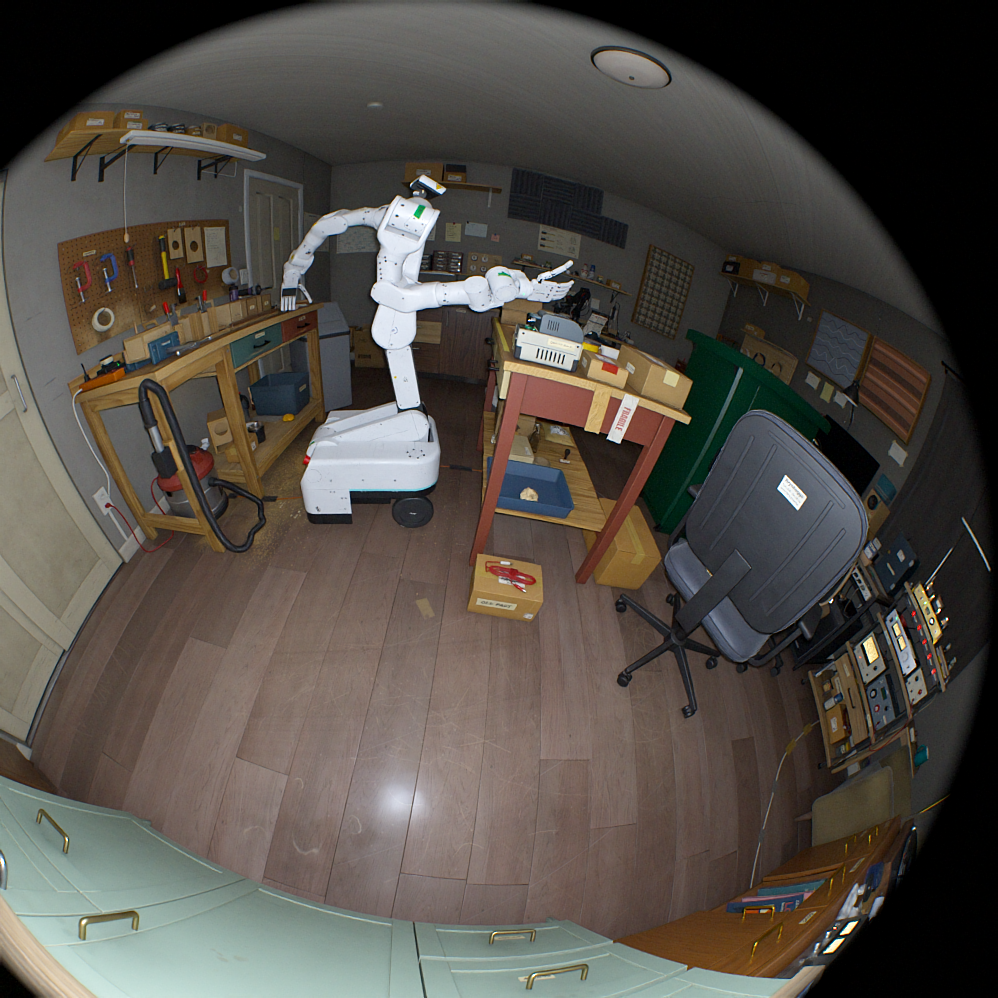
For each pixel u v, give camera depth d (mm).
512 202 1789
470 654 1160
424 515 1500
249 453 1446
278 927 339
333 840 728
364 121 791
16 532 643
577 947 316
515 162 1366
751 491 508
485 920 572
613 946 279
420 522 1526
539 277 704
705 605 699
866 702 456
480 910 597
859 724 457
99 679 916
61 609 919
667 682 1081
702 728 934
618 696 1054
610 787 835
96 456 920
